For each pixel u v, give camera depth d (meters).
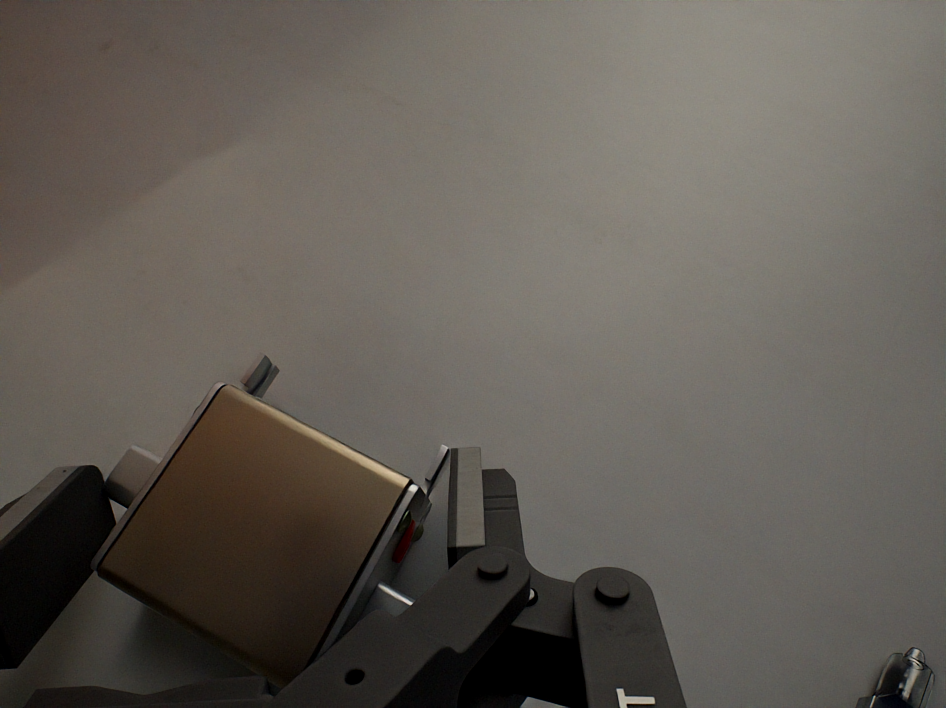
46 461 0.166
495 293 0.179
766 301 0.175
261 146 0.198
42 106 0.206
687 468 0.160
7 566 0.119
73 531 0.138
